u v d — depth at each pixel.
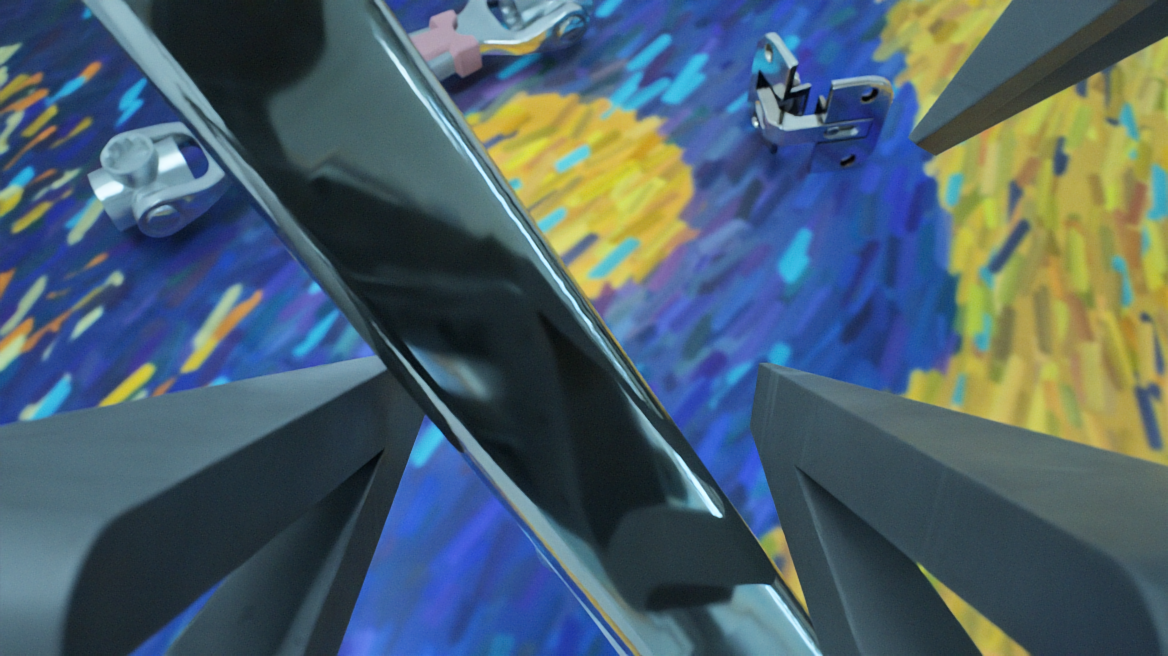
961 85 0.113
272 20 0.078
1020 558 0.065
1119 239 0.420
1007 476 0.072
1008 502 0.066
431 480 0.375
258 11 0.077
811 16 0.496
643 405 0.100
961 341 0.397
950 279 0.413
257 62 0.078
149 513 0.060
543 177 0.449
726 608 0.109
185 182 0.423
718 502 0.106
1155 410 0.378
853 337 0.400
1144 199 0.430
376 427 0.108
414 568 0.357
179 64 0.077
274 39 0.078
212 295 0.422
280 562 0.099
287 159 0.081
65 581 0.052
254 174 0.081
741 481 0.370
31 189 0.457
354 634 0.346
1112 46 0.114
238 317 0.416
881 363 0.393
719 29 0.494
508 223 0.090
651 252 0.425
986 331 0.399
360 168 0.083
